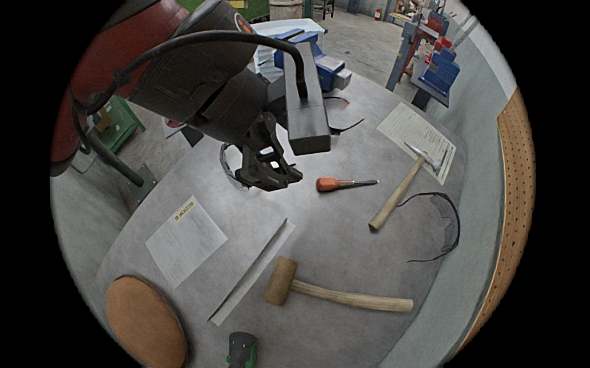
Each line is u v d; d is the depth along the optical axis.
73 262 0.293
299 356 0.282
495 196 0.274
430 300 0.311
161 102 0.105
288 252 0.396
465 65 0.812
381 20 3.635
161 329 0.238
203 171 0.485
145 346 0.191
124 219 1.118
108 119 1.605
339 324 0.319
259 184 0.196
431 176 0.479
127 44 0.058
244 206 0.443
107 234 0.742
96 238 0.600
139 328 0.215
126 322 0.211
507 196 0.207
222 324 0.314
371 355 0.271
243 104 0.145
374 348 0.280
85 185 0.788
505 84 0.278
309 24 1.491
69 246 0.323
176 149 1.613
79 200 0.619
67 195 0.495
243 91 0.141
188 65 0.092
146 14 0.055
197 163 0.496
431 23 1.159
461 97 0.784
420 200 0.446
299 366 0.268
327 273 0.374
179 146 1.628
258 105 0.157
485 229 0.265
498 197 0.259
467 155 0.520
